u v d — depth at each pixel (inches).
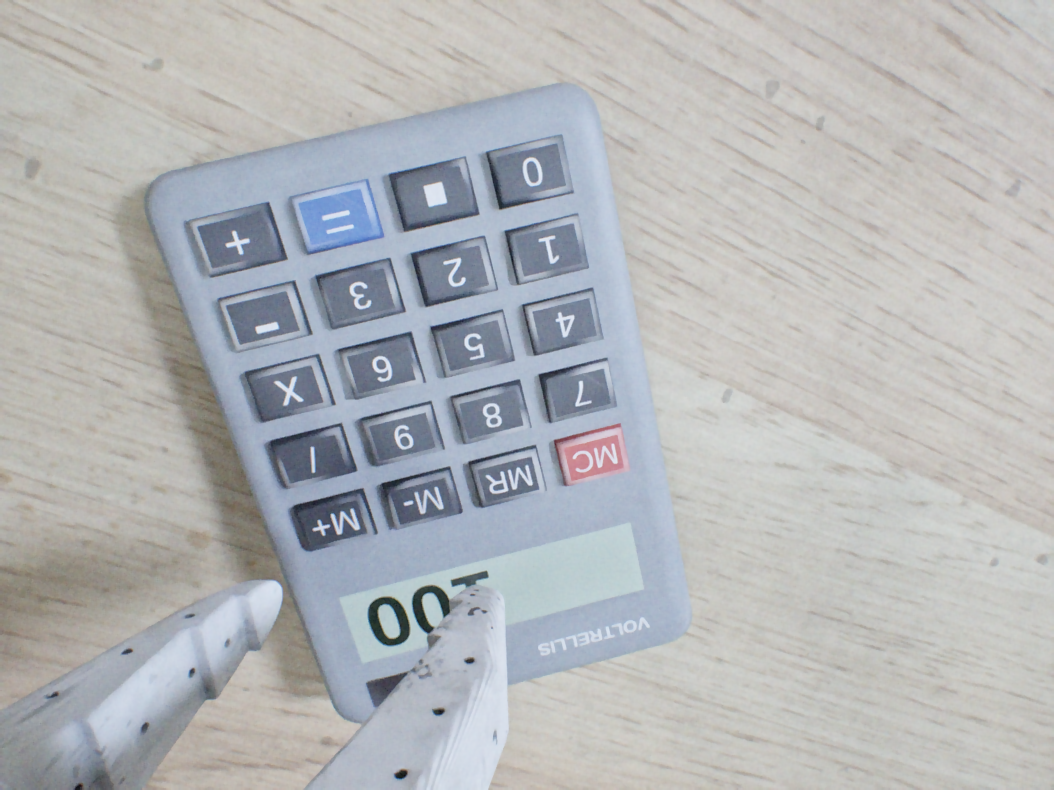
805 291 6.90
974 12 6.24
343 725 7.90
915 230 6.84
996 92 6.50
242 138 5.84
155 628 4.03
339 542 6.28
